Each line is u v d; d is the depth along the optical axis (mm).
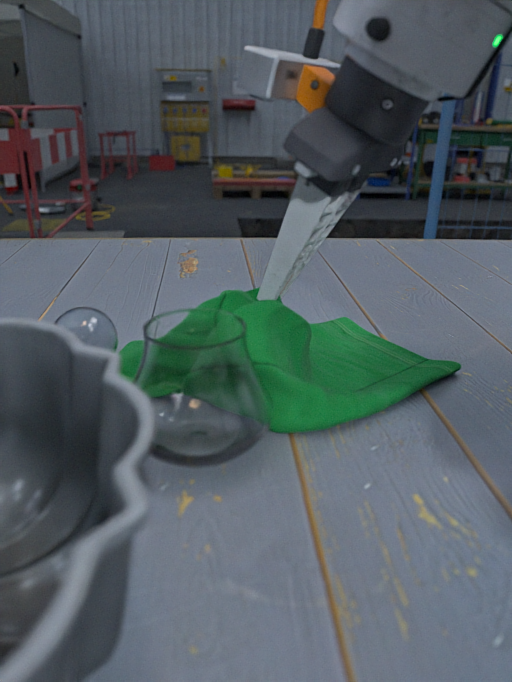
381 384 405
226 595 233
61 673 134
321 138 293
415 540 265
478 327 528
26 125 2796
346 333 497
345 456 329
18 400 276
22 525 256
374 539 266
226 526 272
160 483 302
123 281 639
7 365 270
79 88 8403
